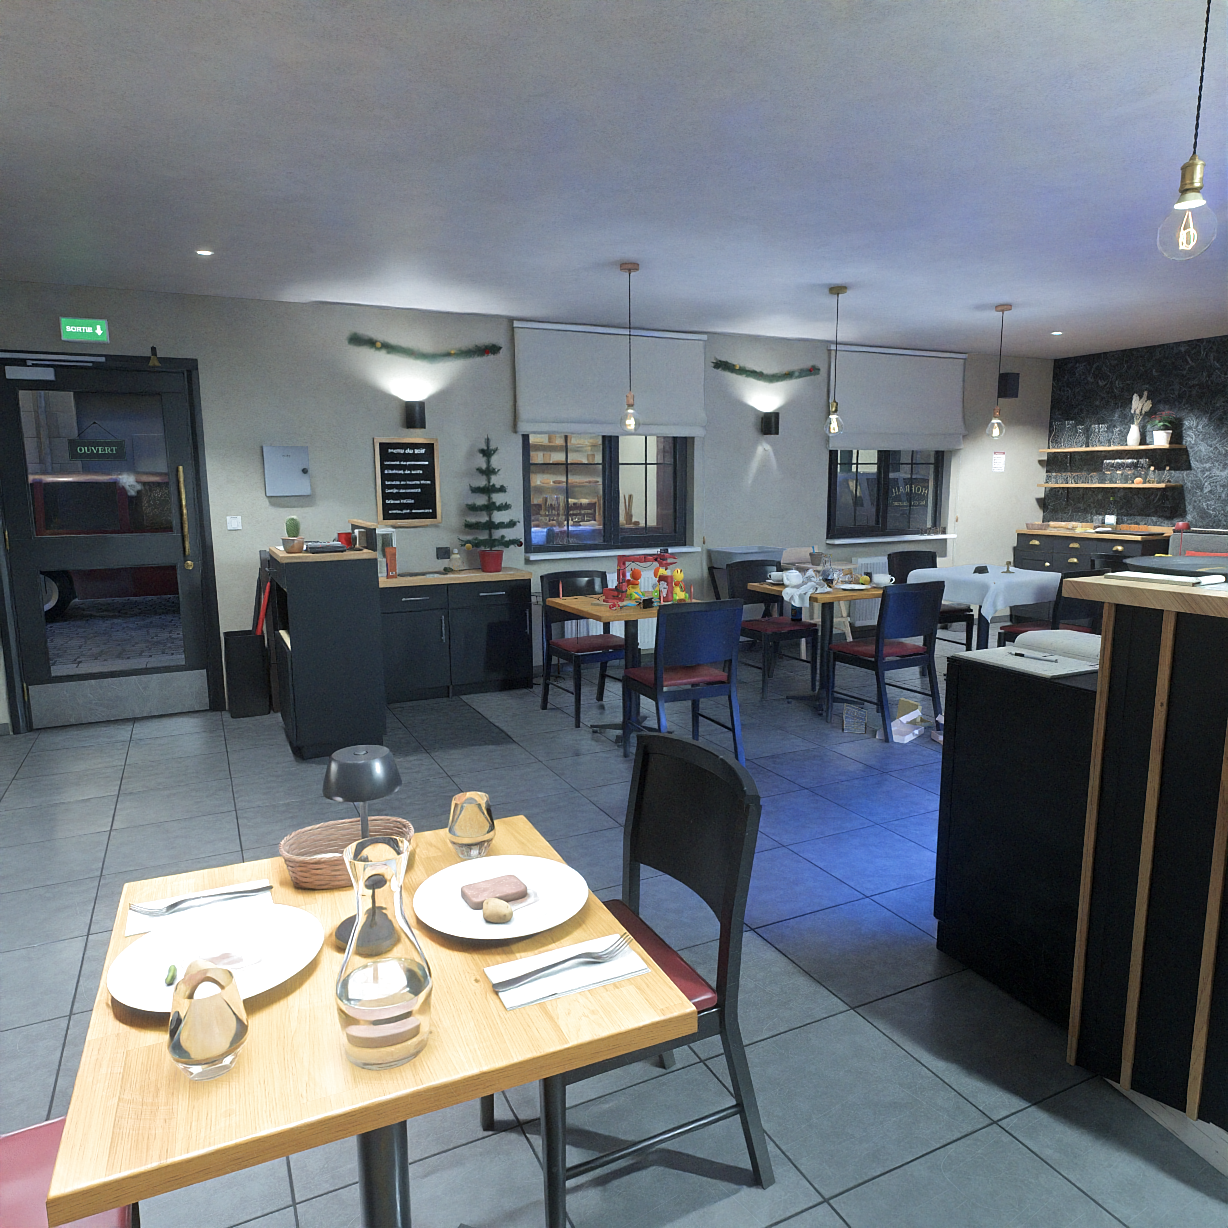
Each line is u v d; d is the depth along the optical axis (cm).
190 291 492.1
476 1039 103.2
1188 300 543.0
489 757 442.5
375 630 445.4
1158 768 181.2
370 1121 93.2
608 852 329.1
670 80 235.4
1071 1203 169.5
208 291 492.4
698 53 220.6
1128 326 636.8
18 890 303.1
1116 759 190.5
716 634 402.1
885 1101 197.2
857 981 243.9
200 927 125.6
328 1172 178.4
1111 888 194.0
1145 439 743.4
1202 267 456.1
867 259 431.9
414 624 542.9
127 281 466.6
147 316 491.0
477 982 114.9
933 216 361.2
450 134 270.9
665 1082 203.9
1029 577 550.8
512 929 123.8
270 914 128.7
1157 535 716.3
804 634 561.6
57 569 489.4
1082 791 211.0
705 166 300.6
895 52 221.1
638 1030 105.8
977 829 240.9
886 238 394.0
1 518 474.3
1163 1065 186.4
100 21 203.3
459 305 537.3
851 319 597.0
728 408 666.9
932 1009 231.0
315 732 439.4
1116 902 193.1
